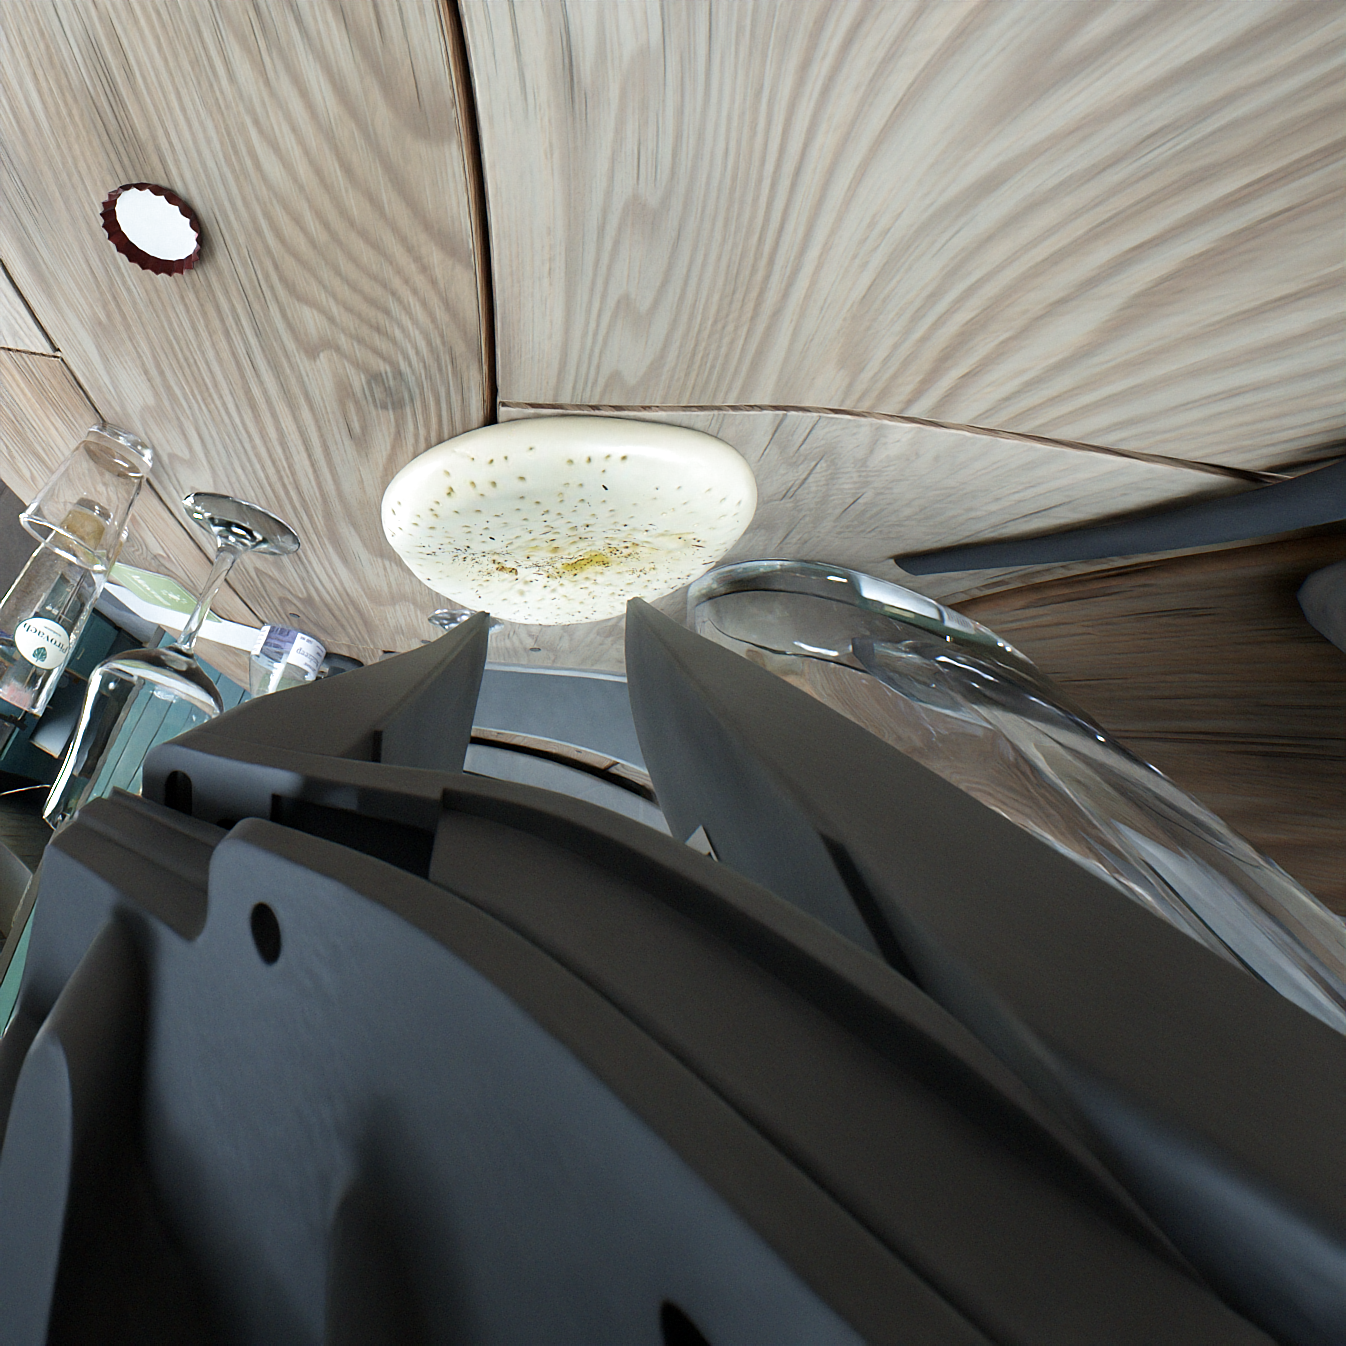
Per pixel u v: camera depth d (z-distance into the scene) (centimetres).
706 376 14.5
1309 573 12.2
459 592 24.4
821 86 8.8
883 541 15.8
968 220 9.4
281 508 28.3
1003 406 11.6
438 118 13.3
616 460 15.7
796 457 14.8
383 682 7.1
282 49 13.5
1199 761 17.3
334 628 39.7
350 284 17.4
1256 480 11.3
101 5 14.3
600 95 11.3
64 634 31.4
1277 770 16.4
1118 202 8.8
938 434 12.6
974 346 10.9
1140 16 7.5
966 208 9.3
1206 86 7.8
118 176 17.9
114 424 28.6
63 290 22.8
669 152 11.3
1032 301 10.0
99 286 21.8
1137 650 15.2
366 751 5.2
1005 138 8.5
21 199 20.3
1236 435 10.7
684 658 6.1
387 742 5.5
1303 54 7.5
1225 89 7.8
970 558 14.5
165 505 33.7
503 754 58.5
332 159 15.0
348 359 19.5
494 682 59.5
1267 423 10.5
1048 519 13.2
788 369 13.1
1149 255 9.1
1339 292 9.0
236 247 18.1
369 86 13.4
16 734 501.1
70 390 28.1
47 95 16.9
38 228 21.0
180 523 35.0
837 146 9.3
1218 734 16.3
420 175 14.4
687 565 17.7
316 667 41.8
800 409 13.9
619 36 10.3
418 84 12.9
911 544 15.4
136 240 19.0
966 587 15.8
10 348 28.3
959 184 9.1
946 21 7.8
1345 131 7.9
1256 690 14.8
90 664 564.1
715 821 5.5
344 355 19.5
